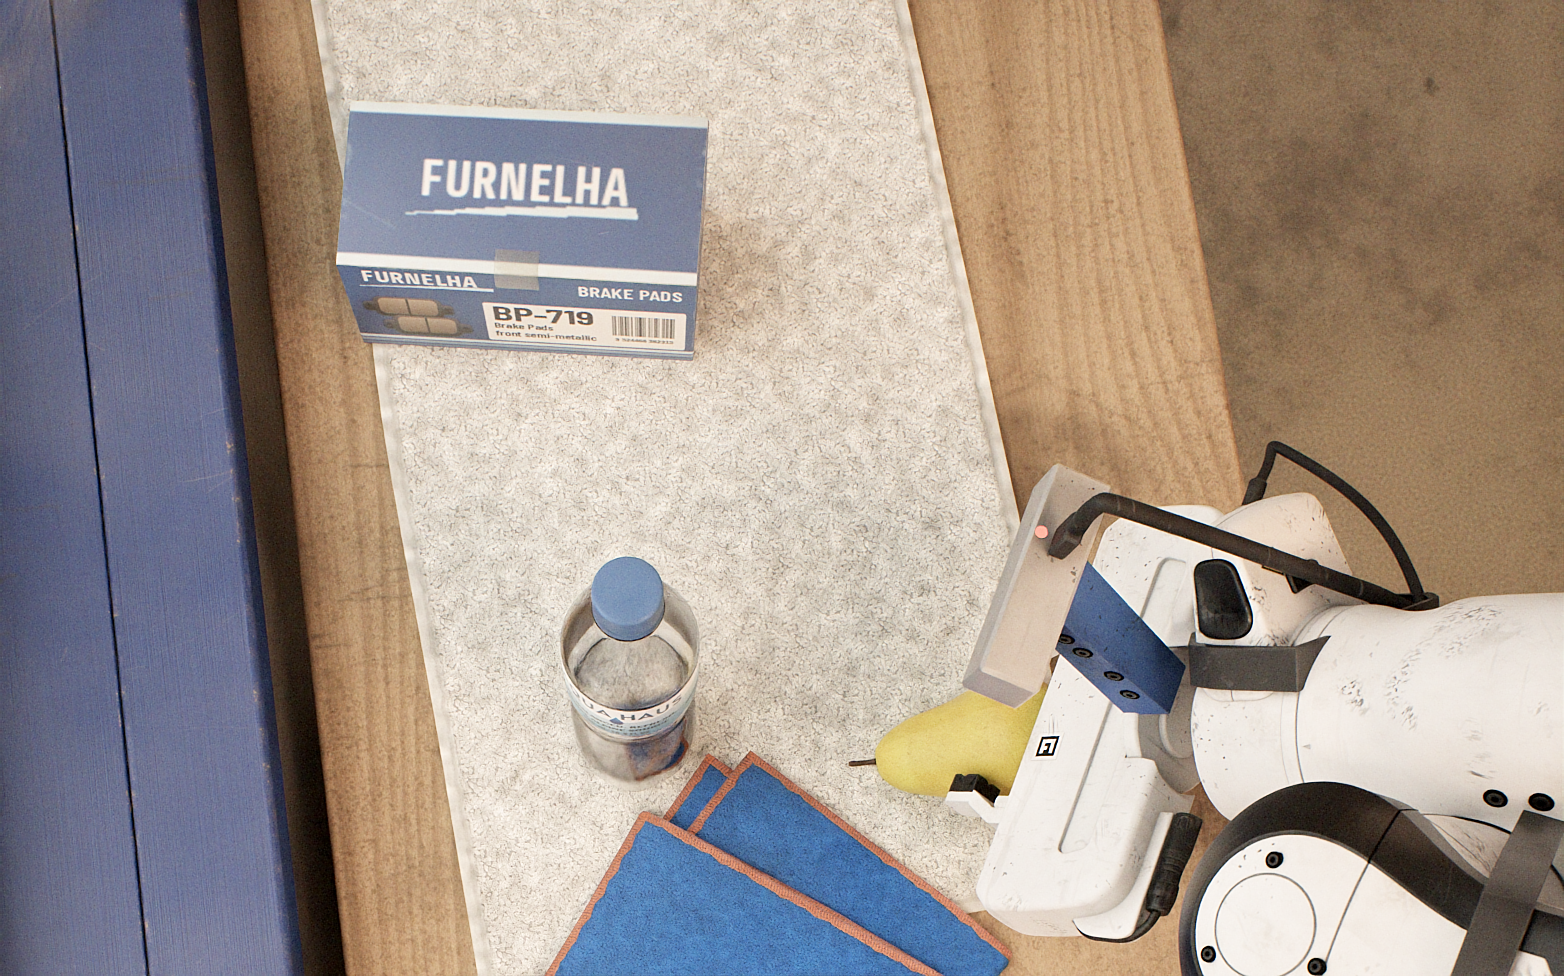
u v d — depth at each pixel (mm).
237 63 1394
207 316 831
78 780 807
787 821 844
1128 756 706
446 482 872
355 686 865
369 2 901
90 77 846
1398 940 510
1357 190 1618
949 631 858
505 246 802
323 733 863
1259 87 1631
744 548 865
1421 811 556
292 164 896
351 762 860
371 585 870
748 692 857
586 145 807
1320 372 1599
